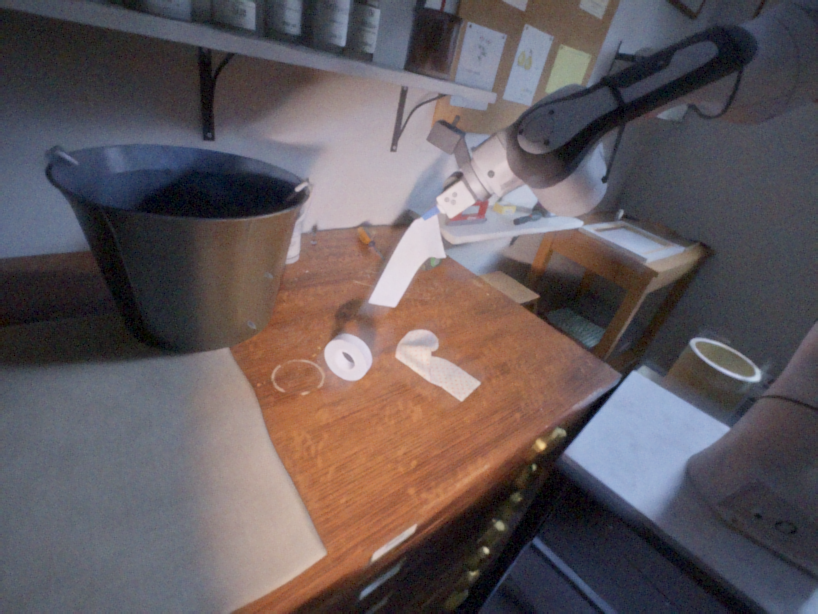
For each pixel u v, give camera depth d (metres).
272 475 0.464
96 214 0.449
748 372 1.438
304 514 0.434
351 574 0.473
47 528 0.373
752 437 0.603
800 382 0.564
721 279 1.926
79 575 0.349
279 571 0.383
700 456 0.686
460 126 1.205
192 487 0.433
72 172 0.532
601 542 1.434
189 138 0.800
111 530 0.383
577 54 1.354
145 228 0.452
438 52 0.844
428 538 0.599
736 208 1.834
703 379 1.399
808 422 0.542
